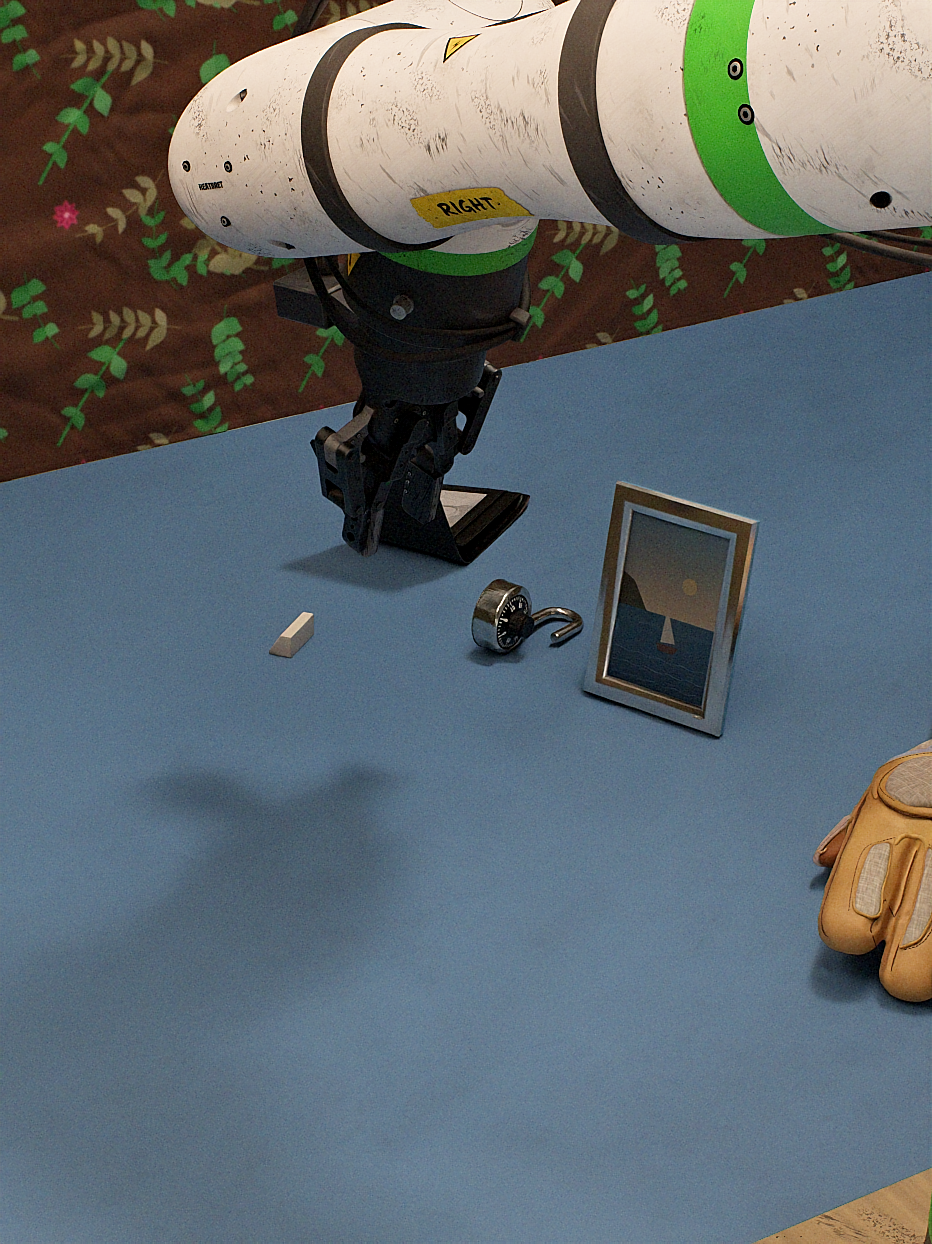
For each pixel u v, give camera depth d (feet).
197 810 5.518
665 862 5.354
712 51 3.511
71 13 6.497
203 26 6.693
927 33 3.257
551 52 3.782
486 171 3.955
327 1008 4.919
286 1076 4.741
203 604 6.321
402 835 5.438
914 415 7.315
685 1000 4.945
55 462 6.974
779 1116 4.647
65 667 6.049
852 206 3.494
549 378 7.531
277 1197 4.454
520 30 3.905
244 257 7.020
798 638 6.184
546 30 3.826
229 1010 4.912
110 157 6.705
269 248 4.428
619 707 5.900
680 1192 4.470
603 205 3.769
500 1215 4.417
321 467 5.153
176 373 7.054
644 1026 4.875
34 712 5.870
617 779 5.633
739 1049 4.815
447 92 3.978
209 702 5.912
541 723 5.837
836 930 4.919
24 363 6.812
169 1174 4.505
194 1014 4.901
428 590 6.389
